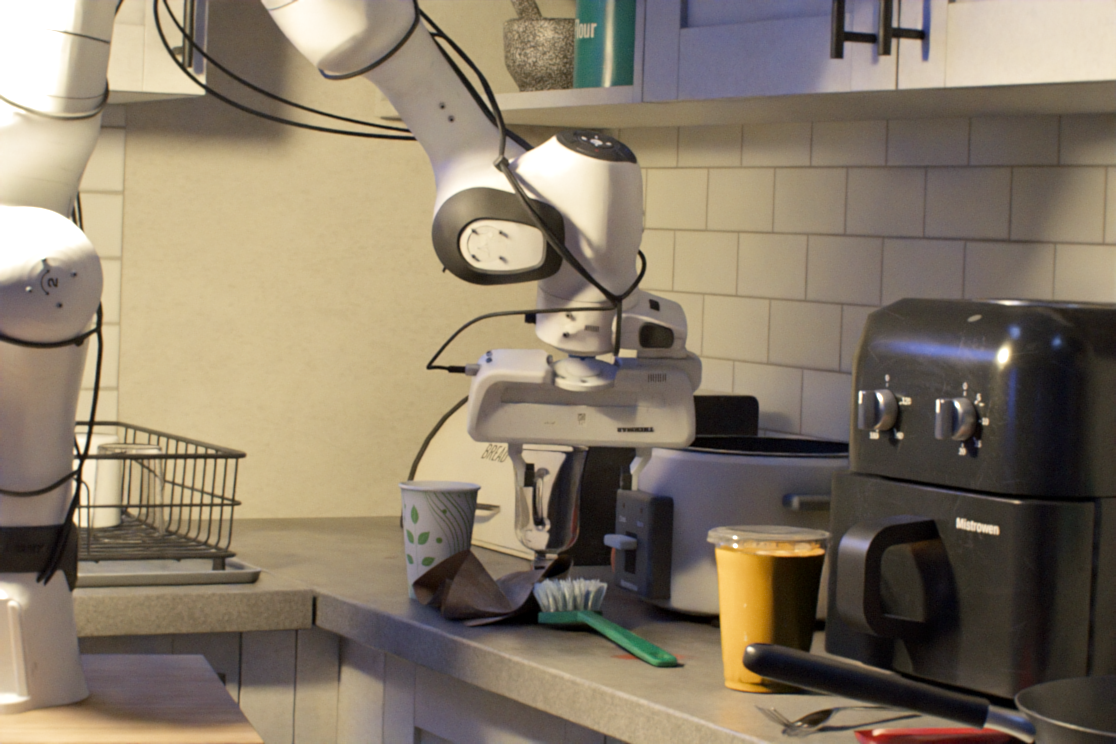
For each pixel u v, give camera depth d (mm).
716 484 2522
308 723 2759
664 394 2409
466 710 2507
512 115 3188
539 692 2287
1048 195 2697
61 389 2136
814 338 3073
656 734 2112
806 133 3090
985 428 2083
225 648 2711
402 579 2809
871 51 2398
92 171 3216
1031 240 2721
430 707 2576
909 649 2160
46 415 2136
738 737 2004
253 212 3317
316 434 3372
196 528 3201
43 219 2079
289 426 3355
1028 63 2198
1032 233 2720
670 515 2551
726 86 2617
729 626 2186
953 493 2115
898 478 2211
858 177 2997
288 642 2744
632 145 3449
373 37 2260
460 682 2519
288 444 3355
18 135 2130
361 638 2618
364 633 2612
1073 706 1842
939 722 2074
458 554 2587
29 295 2056
